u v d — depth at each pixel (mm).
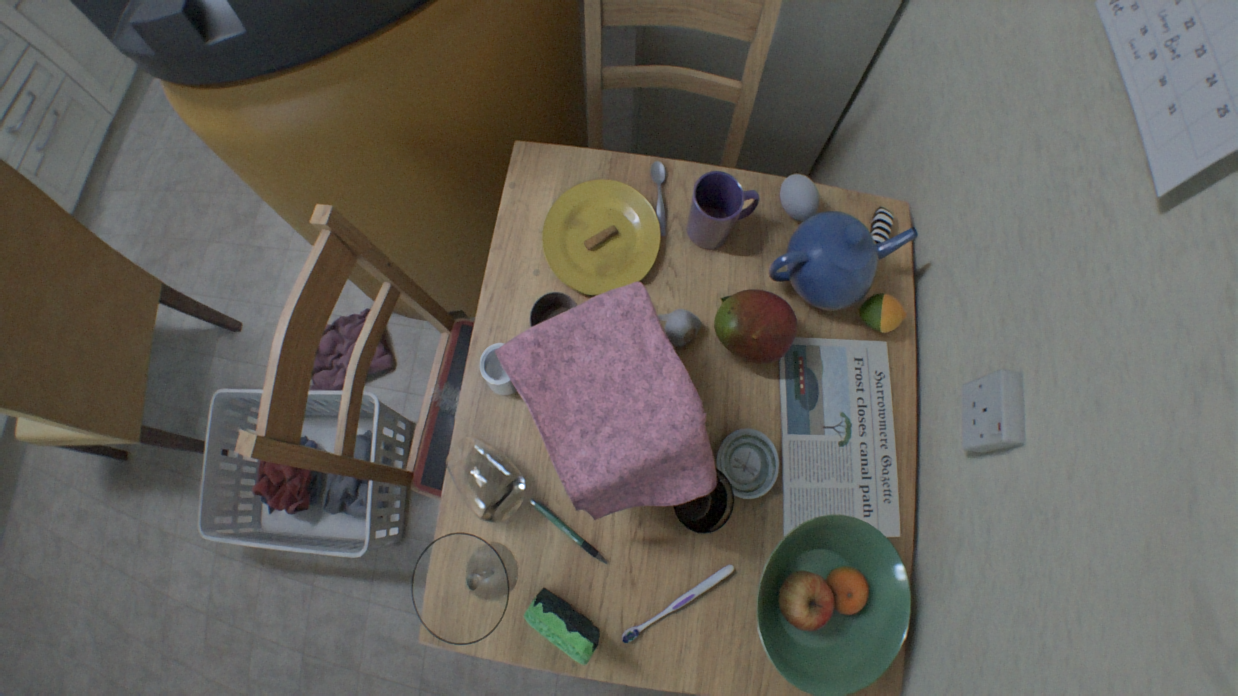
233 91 663
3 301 698
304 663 1345
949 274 749
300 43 603
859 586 656
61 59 1381
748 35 894
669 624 704
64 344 881
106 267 1029
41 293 799
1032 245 556
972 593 589
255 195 1726
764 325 695
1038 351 534
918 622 699
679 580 718
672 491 620
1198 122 295
